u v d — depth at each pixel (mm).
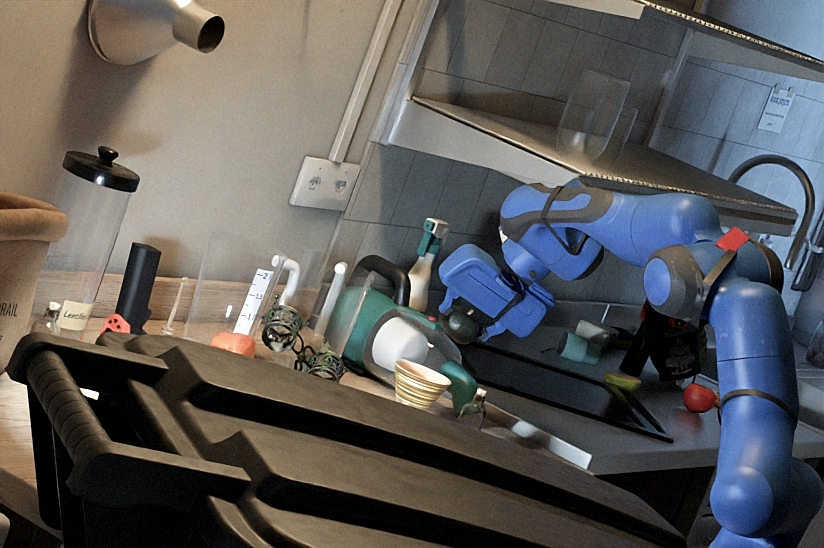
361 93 4099
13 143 3401
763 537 3320
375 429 2195
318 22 3928
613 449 4067
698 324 3338
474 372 4229
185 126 3732
